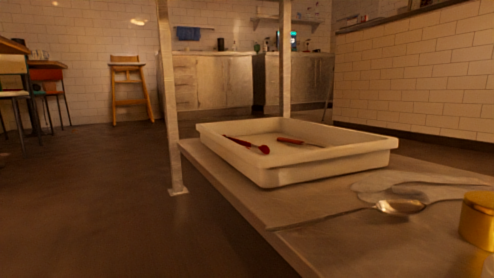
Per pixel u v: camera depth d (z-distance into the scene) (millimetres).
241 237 815
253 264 690
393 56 2057
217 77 3742
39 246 806
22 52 1777
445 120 1780
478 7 1566
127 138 2517
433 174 625
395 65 2051
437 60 1783
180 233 849
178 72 3526
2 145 2393
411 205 456
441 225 414
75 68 3534
